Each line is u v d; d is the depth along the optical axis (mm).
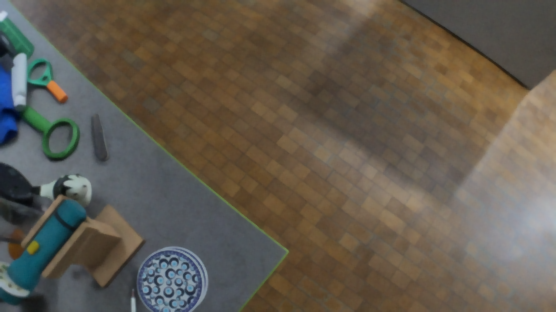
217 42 1481
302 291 1115
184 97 1381
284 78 1409
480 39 1398
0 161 505
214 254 456
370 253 1158
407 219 1199
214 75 1417
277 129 1327
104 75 1430
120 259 438
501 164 1271
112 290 435
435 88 1397
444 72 1428
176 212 477
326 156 1288
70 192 405
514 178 1248
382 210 1212
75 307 423
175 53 1463
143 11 1564
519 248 1143
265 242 463
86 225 328
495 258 1135
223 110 1358
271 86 1396
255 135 1319
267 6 1558
